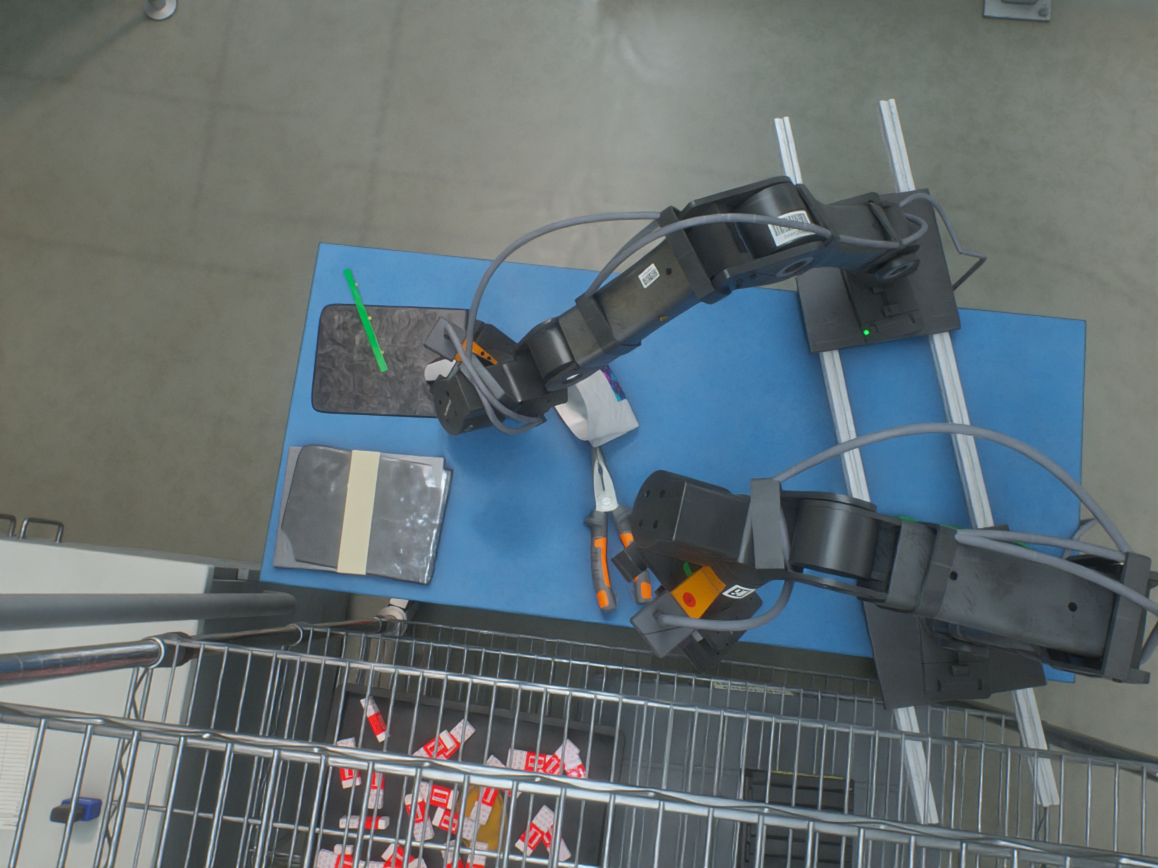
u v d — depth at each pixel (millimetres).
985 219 2125
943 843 463
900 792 887
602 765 1279
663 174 2174
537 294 1237
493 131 2209
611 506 1168
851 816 492
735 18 2236
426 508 1180
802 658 1973
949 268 2109
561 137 2200
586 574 1170
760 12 2236
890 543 694
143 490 2090
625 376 1213
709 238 845
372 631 1719
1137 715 1929
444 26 2261
